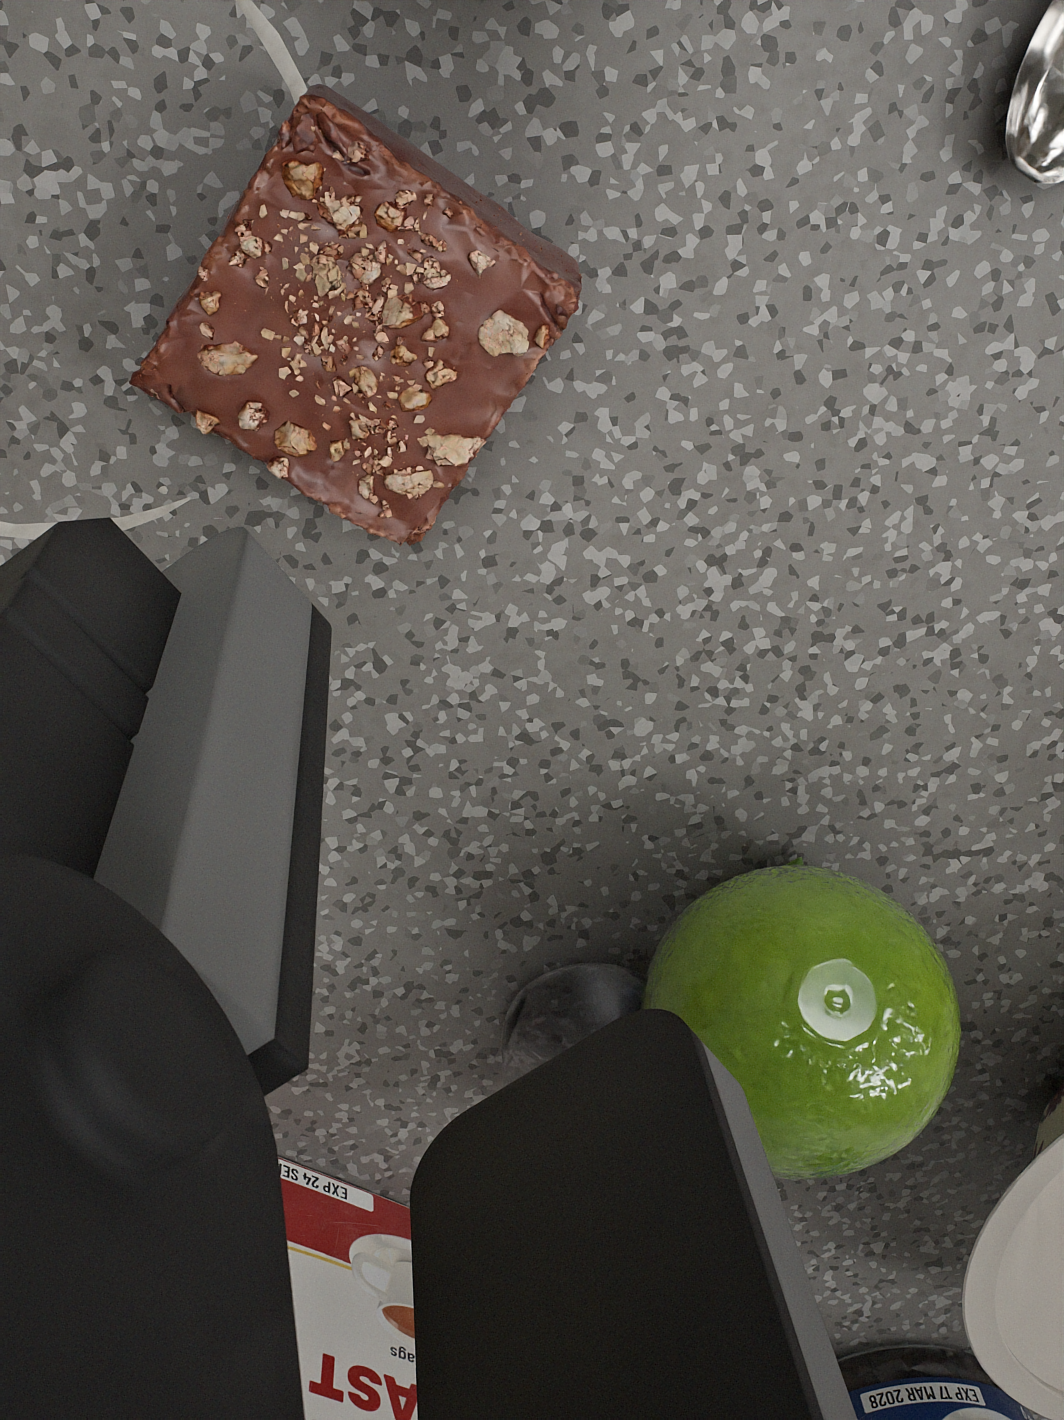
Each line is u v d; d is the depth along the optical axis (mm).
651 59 219
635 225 232
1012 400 251
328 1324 301
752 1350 67
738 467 254
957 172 231
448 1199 88
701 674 275
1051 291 242
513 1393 73
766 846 297
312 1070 321
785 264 236
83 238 227
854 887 257
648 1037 88
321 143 192
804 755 286
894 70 222
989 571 268
